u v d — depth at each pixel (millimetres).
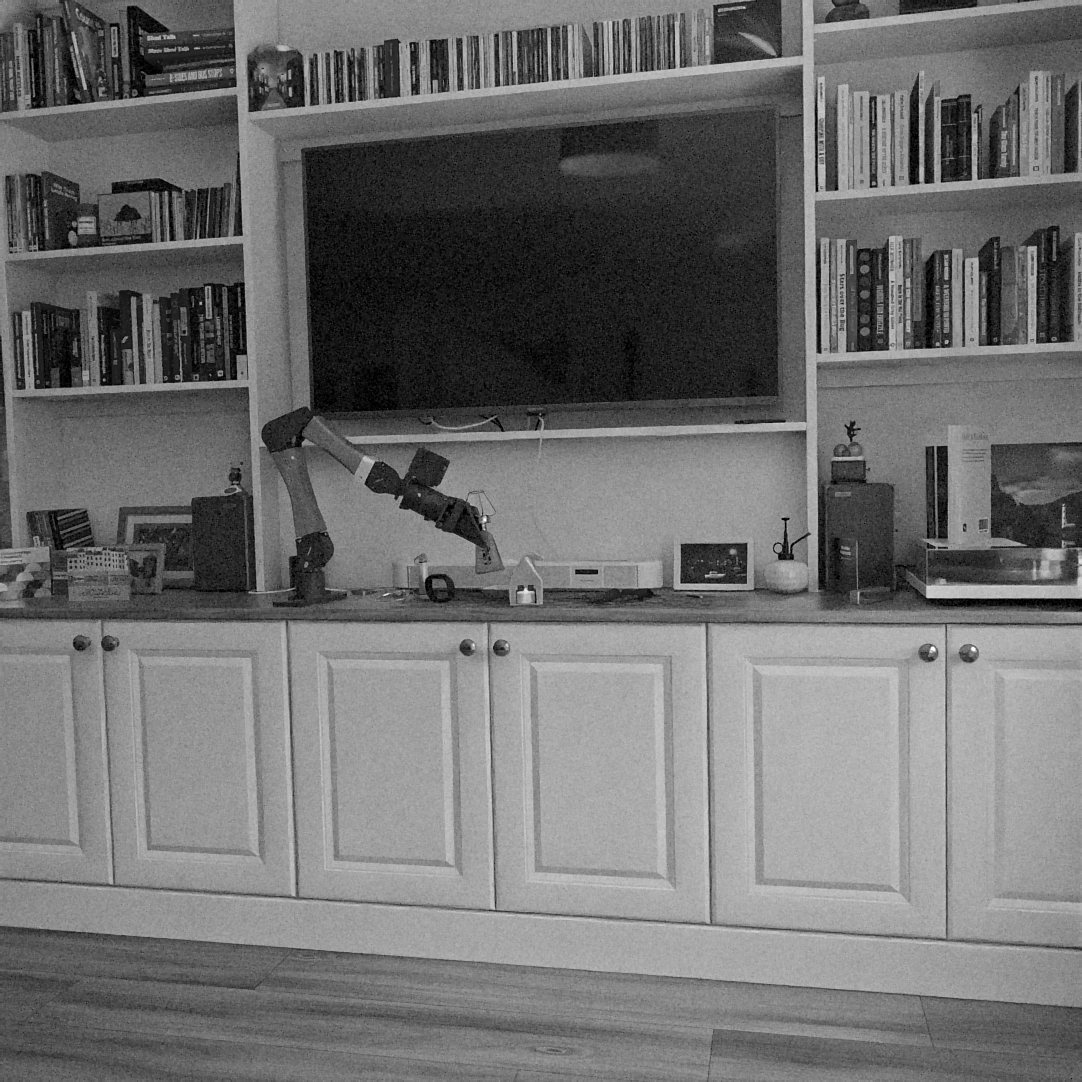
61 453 2954
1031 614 1975
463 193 2566
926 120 2392
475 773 2238
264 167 2672
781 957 2125
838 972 2103
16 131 2792
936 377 2457
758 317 2440
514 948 2241
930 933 2065
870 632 2054
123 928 2434
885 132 2297
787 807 2108
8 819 2485
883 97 2294
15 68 2724
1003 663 2010
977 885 2041
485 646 2220
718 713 2124
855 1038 1924
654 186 2471
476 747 2234
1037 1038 1910
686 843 2154
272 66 2573
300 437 2409
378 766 2284
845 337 2339
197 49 2604
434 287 2595
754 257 2434
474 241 2568
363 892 2308
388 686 2268
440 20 2665
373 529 2679
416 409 2623
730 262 2446
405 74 2503
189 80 2618
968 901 2046
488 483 2609
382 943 2303
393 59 2508
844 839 2089
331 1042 1953
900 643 2043
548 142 2516
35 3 2870
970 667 2019
